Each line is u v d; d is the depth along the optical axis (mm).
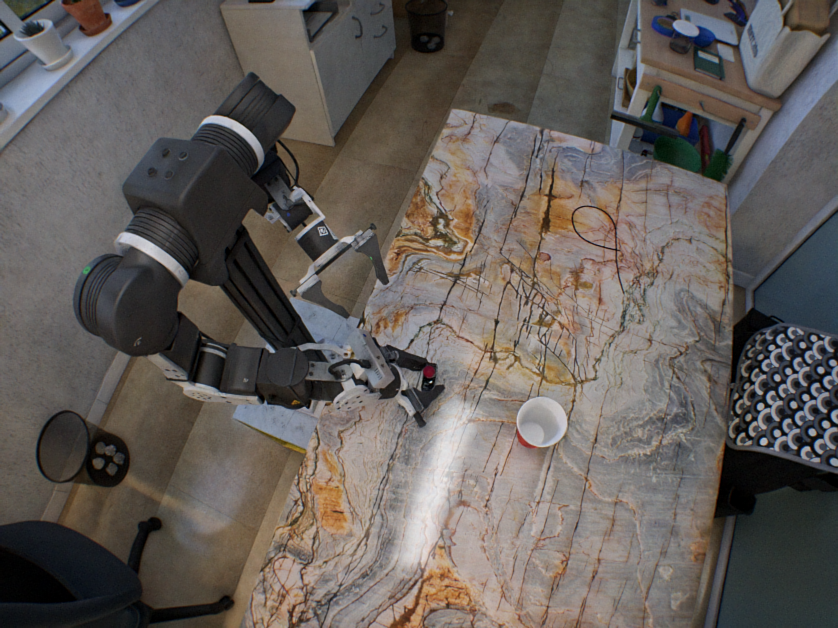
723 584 1204
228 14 1571
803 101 1032
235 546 1398
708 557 1291
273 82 1880
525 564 700
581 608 658
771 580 1010
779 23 1000
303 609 677
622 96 1951
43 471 1236
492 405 826
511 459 782
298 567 711
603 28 2623
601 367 846
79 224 1306
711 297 899
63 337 1351
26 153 1032
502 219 1003
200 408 1621
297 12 1500
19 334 1162
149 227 464
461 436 804
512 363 859
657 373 834
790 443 758
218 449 1551
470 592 685
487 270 948
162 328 490
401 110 2262
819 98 960
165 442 1564
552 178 1051
